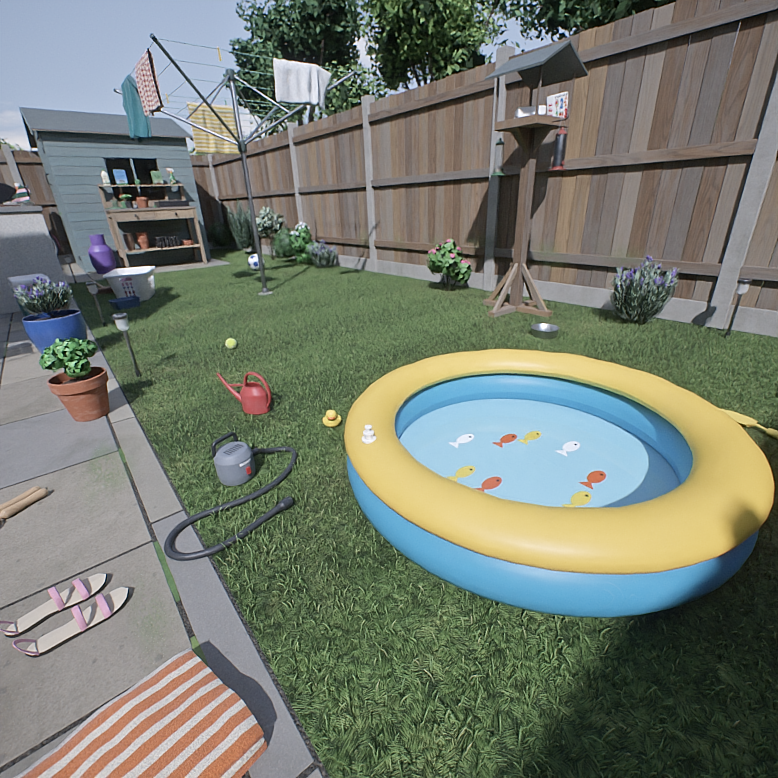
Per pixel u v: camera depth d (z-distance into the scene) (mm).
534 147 2745
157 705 682
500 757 662
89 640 867
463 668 788
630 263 2901
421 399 1585
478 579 856
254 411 1771
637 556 761
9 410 1910
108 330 3135
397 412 1463
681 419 1212
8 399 2025
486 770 647
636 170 2741
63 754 628
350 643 842
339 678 781
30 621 898
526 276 3064
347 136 4927
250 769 659
